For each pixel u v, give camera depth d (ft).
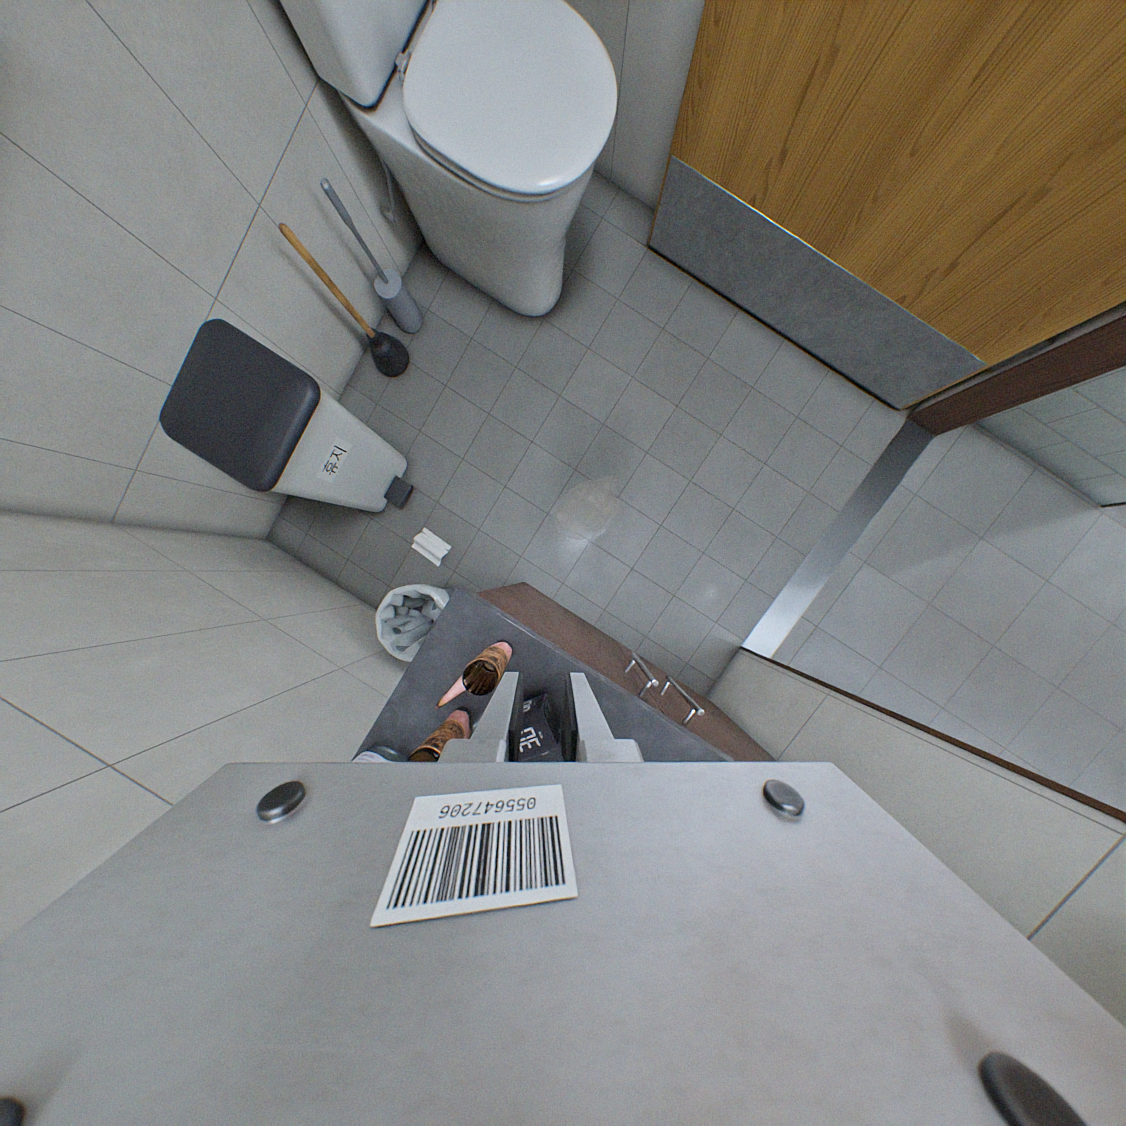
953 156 1.918
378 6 1.914
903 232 2.292
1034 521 3.483
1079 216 1.859
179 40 1.724
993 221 2.039
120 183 1.805
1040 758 3.706
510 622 1.368
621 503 3.660
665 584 3.719
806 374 3.453
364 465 3.080
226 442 2.239
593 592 3.764
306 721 1.986
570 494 3.676
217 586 2.623
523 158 2.037
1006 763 1.463
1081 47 1.488
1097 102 1.570
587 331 3.513
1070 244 1.955
